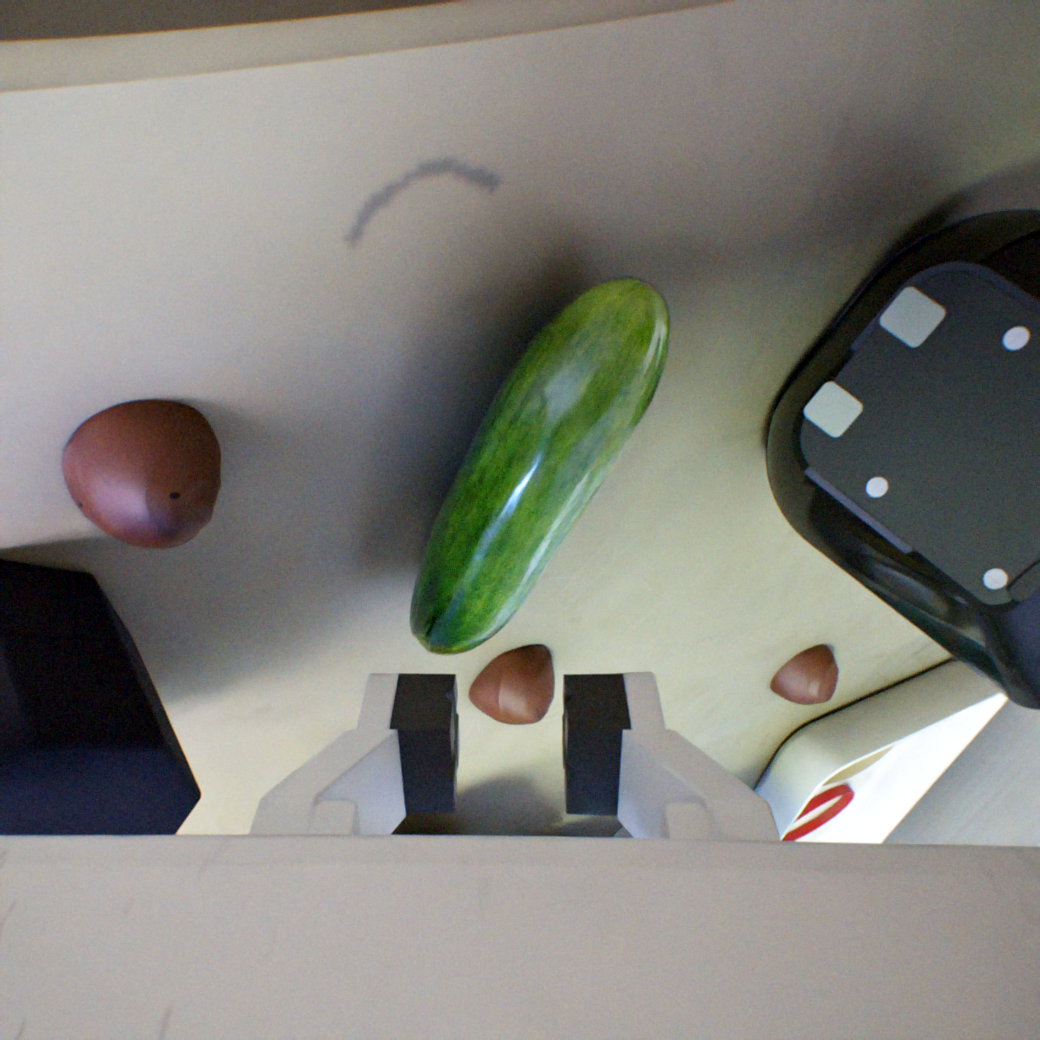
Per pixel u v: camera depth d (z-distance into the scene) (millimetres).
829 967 101
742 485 303
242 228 167
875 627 446
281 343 186
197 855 118
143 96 146
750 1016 97
